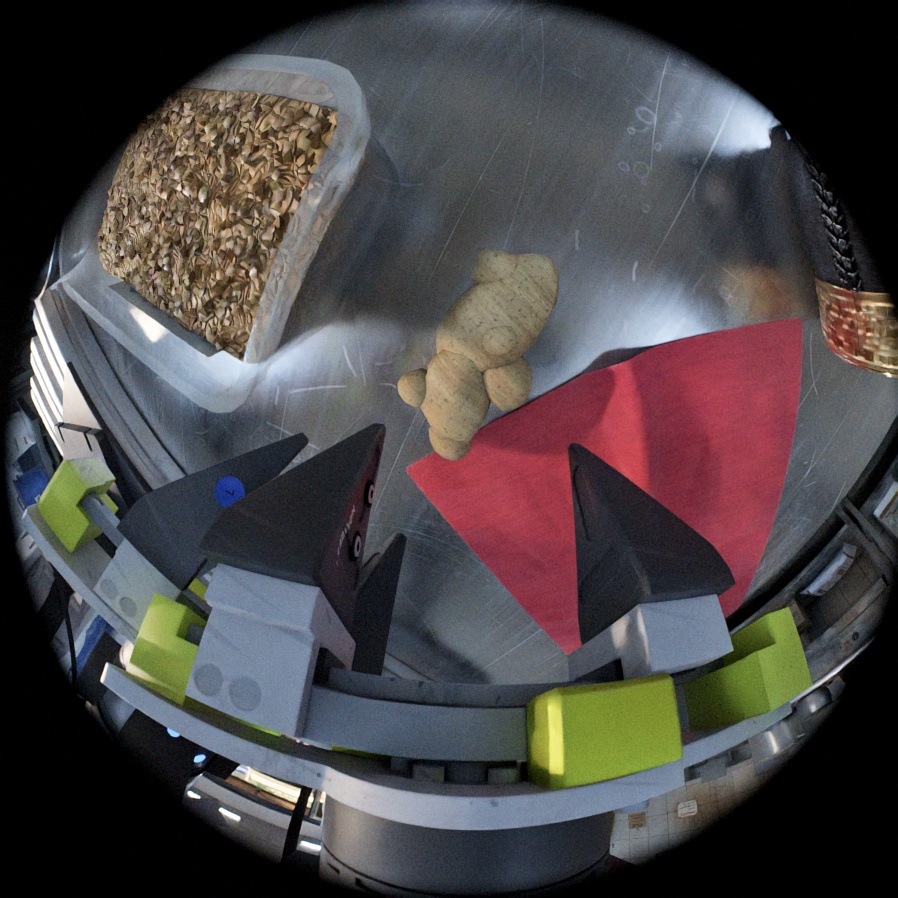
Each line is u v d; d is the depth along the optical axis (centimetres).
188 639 5.2
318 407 17.1
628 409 13.9
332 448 8.7
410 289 13.6
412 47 7.4
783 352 11.9
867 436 12.6
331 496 6.8
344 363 15.7
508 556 20.8
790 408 13.3
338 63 7.8
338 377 16.1
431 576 22.9
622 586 6.1
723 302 11.7
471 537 20.2
